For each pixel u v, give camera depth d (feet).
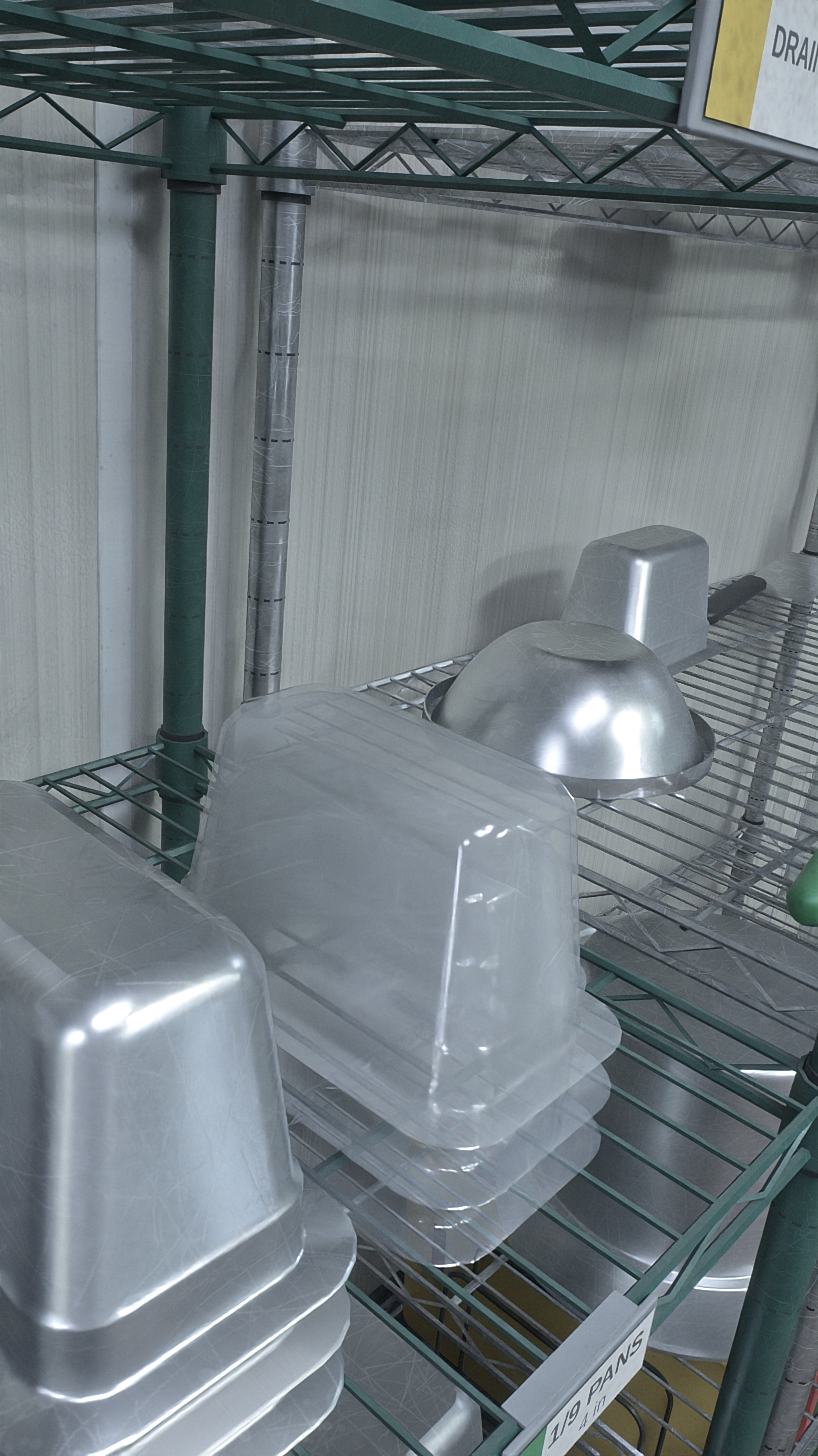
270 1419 1.076
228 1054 0.924
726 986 1.961
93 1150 0.858
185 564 2.303
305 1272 1.035
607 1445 3.367
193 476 2.241
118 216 2.112
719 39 0.607
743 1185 1.420
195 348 2.151
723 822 5.171
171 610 2.345
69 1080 0.843
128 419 2.264
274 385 2.328
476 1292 3.577
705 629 3.320
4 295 2.012
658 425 3.707
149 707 2.544
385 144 1.776
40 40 1.364
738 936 2.893
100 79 1.512
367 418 2.749
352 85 1.358
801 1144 1.619
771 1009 1.912
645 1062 1.620
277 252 2.235
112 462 2.268
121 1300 0.900
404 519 2.960
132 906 0.963
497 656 2.556
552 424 3.292
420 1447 1.074
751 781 5.259
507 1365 2.567
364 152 2.487
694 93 0.611
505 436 3.153
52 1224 0.871
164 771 2.466
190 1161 0.920
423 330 2.791
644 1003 2.597
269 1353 1.047
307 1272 1.035
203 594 2.354
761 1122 2.456
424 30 0.478
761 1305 1.746
